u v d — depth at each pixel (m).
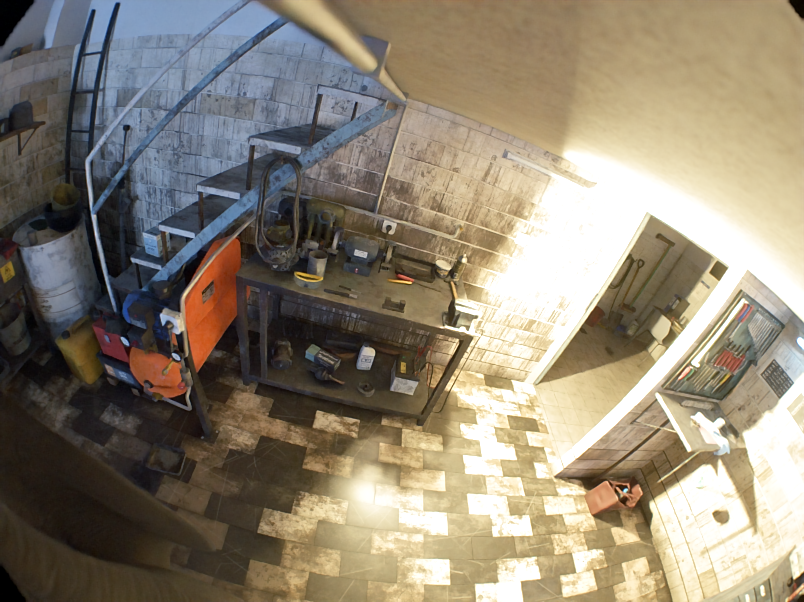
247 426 1.730
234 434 1.655
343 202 1.932
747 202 0.180
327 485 1.611
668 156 0.231
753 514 1.030
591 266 2.158
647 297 4.535
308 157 1.042
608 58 0.109
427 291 1.887
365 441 1.930
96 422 1.295
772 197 0.124
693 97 0.093
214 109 1.543
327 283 1.643
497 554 1.505
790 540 0.644
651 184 0.538
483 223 2.002
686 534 1.456
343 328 2.523
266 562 1.162
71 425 1.188
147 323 1.157
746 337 1.247
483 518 1.688
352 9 0.166
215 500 1.310
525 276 2.224
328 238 1.947
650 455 1.994
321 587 1.150
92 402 1.368
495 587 1.334
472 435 2.213
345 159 1.773
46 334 1.331
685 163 0.214
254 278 1.484
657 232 3.874
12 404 0.075
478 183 1.850
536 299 2.337
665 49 0.072
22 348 1.148
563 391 2.935
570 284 2.253
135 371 1.266
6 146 0.841
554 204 1.904
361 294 1.656
